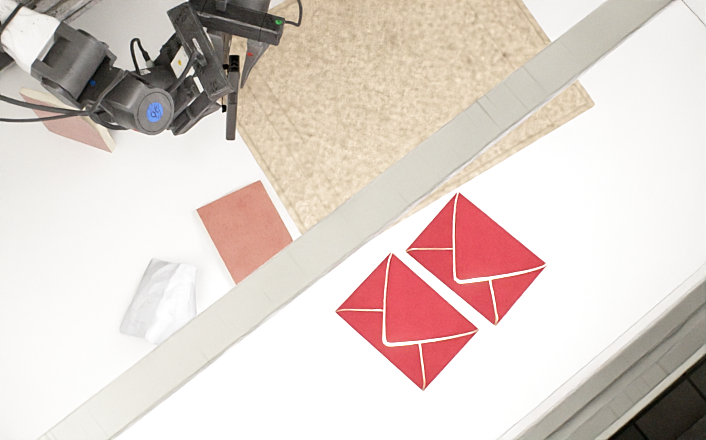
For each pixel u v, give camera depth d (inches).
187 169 67.39
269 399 64.36
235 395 64.37
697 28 70.15
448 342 65.27
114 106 51.96
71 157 67.43
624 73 69.34
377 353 65.08
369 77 68.77
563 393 59.18
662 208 67.40
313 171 67.34
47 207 66.69
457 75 68.91
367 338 65.22
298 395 64.44
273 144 67.68
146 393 33.97
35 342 64.82
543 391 64.75
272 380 64.61
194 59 51.86
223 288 65.78
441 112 68.34
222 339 34.40
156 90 51.65
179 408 64.13
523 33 69.63
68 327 65.07
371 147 67.75
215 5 55.49
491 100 36.33
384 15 69.72
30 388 64.20
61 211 66.65
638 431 92.32
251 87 68.48
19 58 50.75
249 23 55.17
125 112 51.60
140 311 63.17
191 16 53.65
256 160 67.43
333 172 67.35
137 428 63.82
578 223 67.08
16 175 67.11
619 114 68.72
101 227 66.47
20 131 67.74
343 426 64.08
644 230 67.06
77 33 51.29
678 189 67.69
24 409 63.91
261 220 66.21
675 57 69.66
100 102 51.68
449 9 69.90
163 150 67.63
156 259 65.60
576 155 68.06
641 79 69.27
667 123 68.65
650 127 68.56
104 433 33.67
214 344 34.36
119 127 53.21
